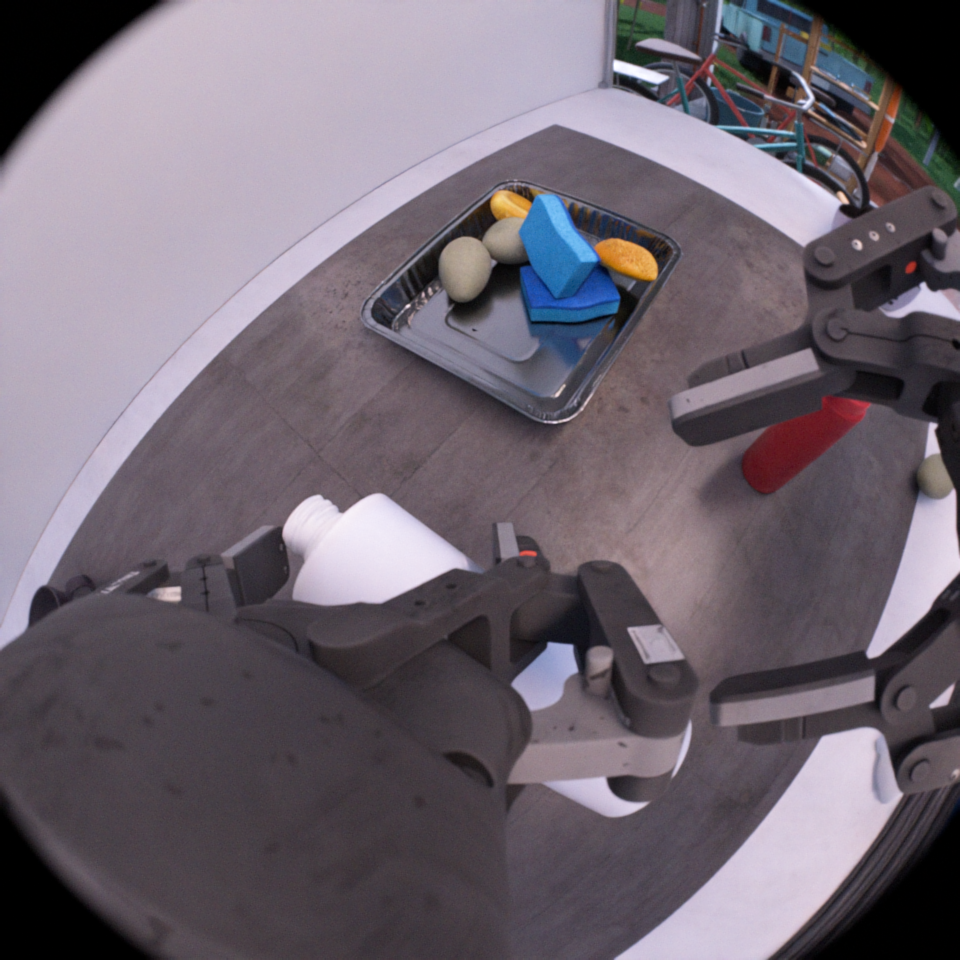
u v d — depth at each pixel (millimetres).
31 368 324
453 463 428
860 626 332
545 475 417
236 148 384
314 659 64
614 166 597
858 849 226
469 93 570
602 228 512
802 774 289
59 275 295
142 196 329
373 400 459
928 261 54
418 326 489
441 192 587
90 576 414
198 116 306
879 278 72
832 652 329
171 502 439
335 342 492
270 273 555
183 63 227
